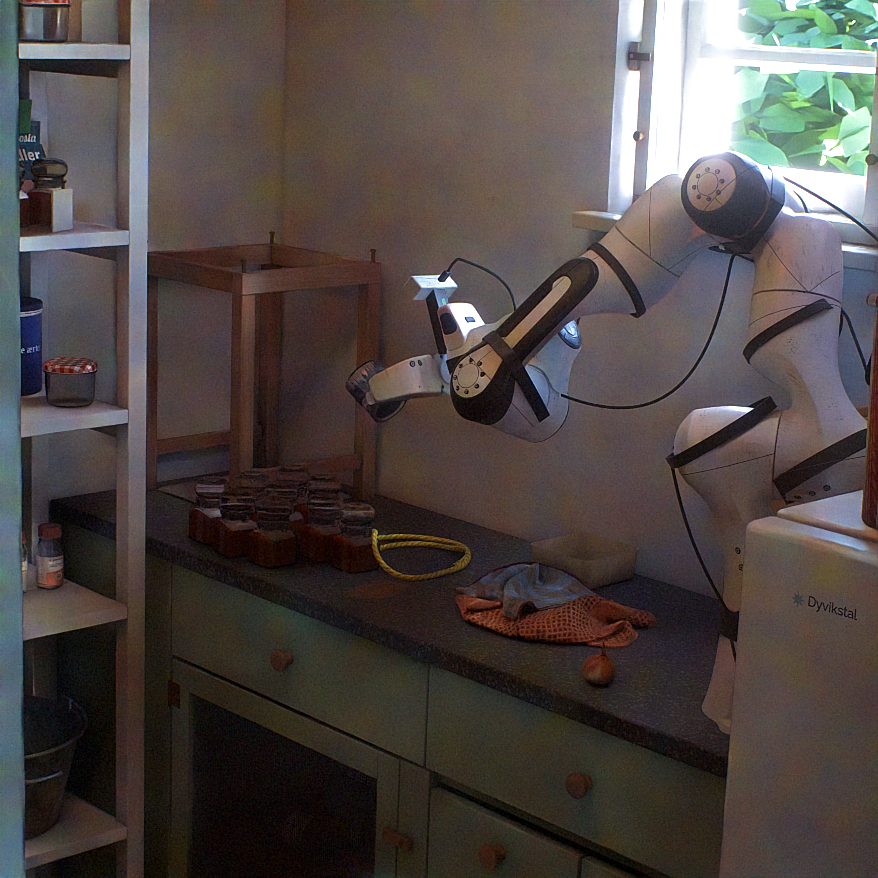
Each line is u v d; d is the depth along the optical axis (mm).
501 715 2600
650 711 2445
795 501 2583
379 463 3471
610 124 2979
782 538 2018
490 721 2618
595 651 2666
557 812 2544
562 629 2687
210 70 3421
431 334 3331
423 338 3347
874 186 2679
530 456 3192
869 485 2021
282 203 3583
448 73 3224
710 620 2822
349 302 3478
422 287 2688
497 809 2838
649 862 2434
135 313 3019
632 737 2413
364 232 3426
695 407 2924
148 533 3162
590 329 3060
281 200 3584
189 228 3453
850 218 2495
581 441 3104
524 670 2578
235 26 3440
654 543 3017
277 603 2913
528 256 3140
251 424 3210
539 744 2554
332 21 3420
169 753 3198
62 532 3357
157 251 3374
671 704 2472
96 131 3284
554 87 3054
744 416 2343
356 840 2876
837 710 1992
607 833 2482
